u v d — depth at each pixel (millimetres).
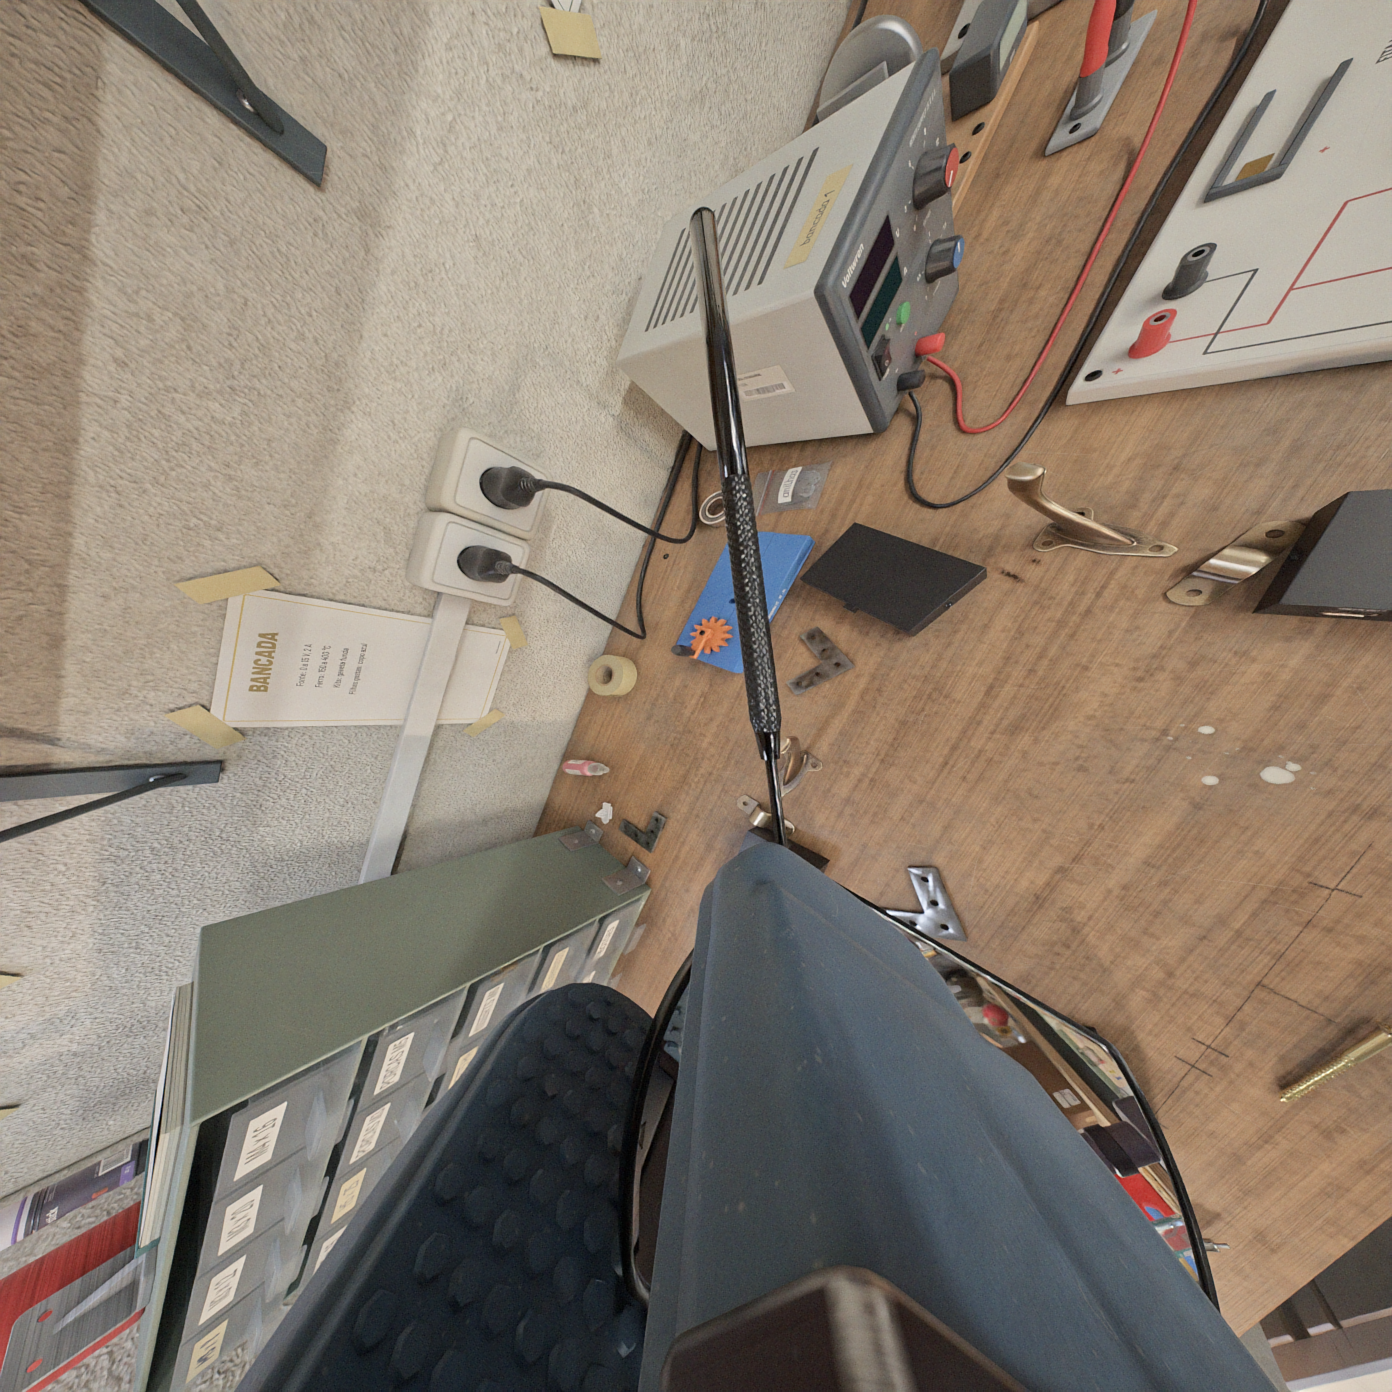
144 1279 233
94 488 226
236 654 294
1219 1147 198
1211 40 236
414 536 341
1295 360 198
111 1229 276
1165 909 215
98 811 283
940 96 205
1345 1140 177
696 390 340
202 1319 247
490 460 317
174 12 187
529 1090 50
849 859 319
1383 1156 172
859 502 341
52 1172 363
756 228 251
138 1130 399
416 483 326
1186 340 220
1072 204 269
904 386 302
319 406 271
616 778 500
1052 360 268
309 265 244
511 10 254
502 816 553
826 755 338
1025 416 274
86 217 193
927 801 289
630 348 322
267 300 239
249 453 259
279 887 390
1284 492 204
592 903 401
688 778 429
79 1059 339
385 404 293
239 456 257
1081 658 245
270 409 257
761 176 252
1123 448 243
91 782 268
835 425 336
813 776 343
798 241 230
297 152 219
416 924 328
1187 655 219
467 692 432
